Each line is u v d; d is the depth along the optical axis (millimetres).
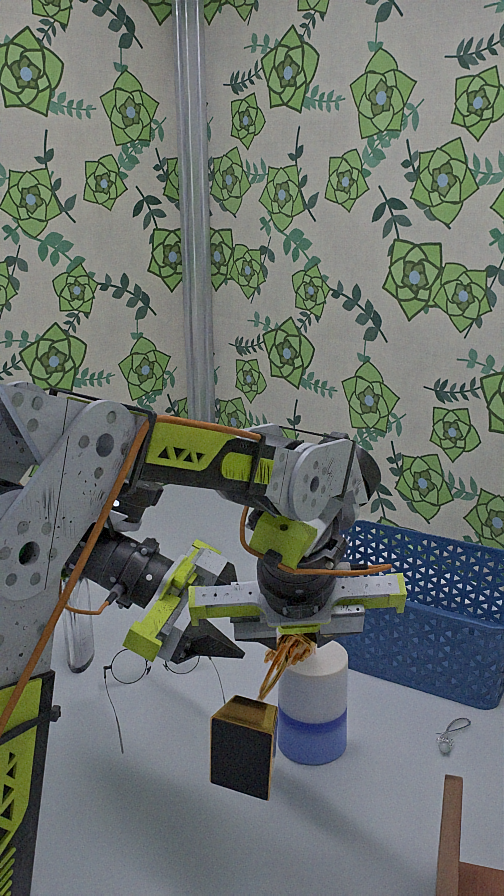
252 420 1514
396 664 1006
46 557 374
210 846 748
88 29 1266
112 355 1444
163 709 938
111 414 390
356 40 1143
